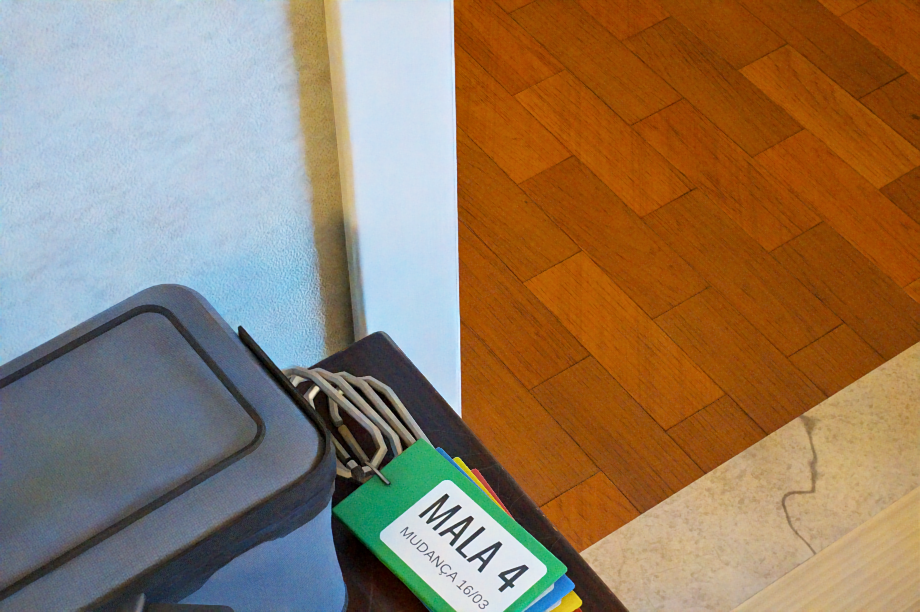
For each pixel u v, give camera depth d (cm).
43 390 63.0
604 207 174.0
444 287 84.9
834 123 181.0
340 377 75.9
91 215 69.6
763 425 157.1
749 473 153.7
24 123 64.5
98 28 63.7
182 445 61.3
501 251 170.5
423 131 76.3
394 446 73.6
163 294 66.2
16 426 61.9
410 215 79.6
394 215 78.9
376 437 73.3
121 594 58.0
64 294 71.6
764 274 168.3
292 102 72.2
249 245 76.4
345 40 69.8
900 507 151.4
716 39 189.4
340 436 75.7
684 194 175.2
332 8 68.6
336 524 72.9
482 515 71.0
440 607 68.7
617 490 152.9
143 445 61.2
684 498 152.2
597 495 152.6
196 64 67.7
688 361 161.7
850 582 146.8
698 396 159.2
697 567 147.8
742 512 151.2
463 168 177.7
